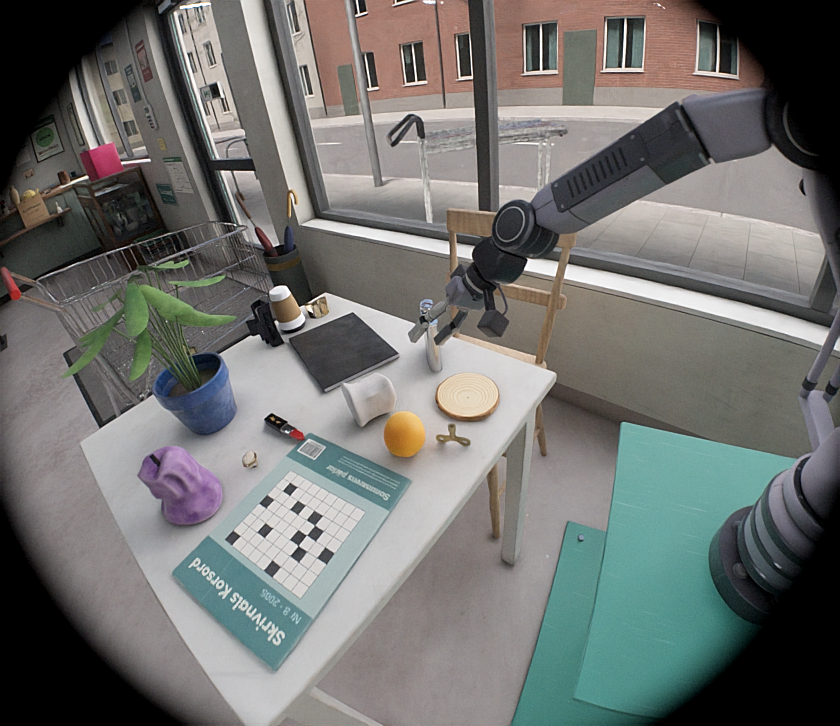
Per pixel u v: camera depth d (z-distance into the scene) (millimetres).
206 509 537
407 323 908
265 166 2119
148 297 540
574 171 368
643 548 598
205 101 2365
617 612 528
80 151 4898
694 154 293
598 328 1353
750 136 262
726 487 656
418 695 881
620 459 743
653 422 1402
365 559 475
